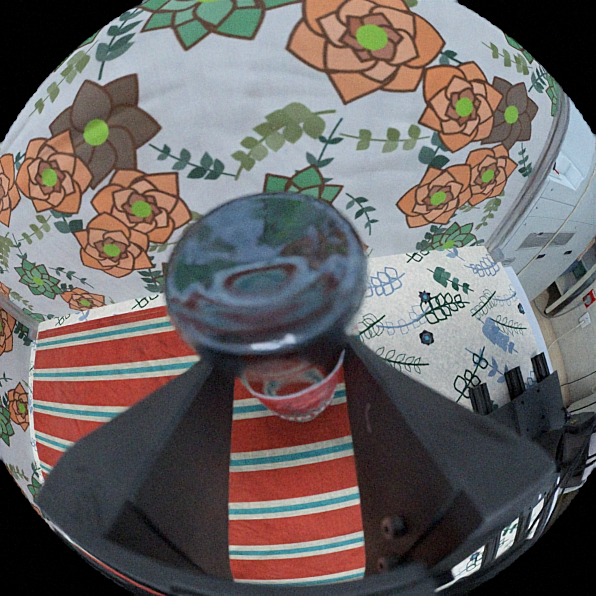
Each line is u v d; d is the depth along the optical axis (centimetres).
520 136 17.1
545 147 17.0
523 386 24.2
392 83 14.3
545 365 25.1
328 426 26.1
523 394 22.4
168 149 16.7
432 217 30.0
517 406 21.8
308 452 24.8
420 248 36.1
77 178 15.2
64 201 16.4
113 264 26.7
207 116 15.2
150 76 10.5
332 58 12.4
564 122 10.2
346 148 20.1
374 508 5.3
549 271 78.0
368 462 6.1
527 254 59.4
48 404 25.3
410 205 27.7
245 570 17.0
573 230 49.2
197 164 18.9
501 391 26.2
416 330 31.1
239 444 25.3
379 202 26.8
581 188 30.4
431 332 30.9
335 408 27.0
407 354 29.7
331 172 22.4
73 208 17.7
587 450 6.3
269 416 26.8
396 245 34.6
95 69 7.2
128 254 26.0
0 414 13.8
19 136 6.2
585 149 19.7
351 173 22.8
